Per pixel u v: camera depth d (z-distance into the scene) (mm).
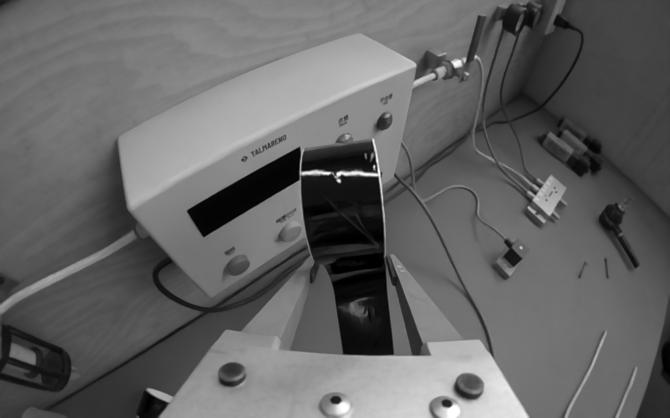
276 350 62
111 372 360
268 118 190
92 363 331
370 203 121
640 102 478
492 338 380
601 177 565
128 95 180
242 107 199
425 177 576
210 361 57
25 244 178
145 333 372
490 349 370
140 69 175
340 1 240
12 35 102
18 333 189
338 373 55
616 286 396
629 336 336
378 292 179
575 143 594
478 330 390
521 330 381
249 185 203
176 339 397
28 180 157
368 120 242
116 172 209
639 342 324
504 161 600
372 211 122
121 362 377
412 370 54
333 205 124
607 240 458
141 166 169
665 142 448
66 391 325
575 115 673
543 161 599
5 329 171
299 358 60
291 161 215
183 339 398
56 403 324
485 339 380
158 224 171
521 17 388
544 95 740
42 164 160
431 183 566
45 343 223
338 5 242
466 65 331
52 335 251
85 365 322
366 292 181
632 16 406
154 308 351
